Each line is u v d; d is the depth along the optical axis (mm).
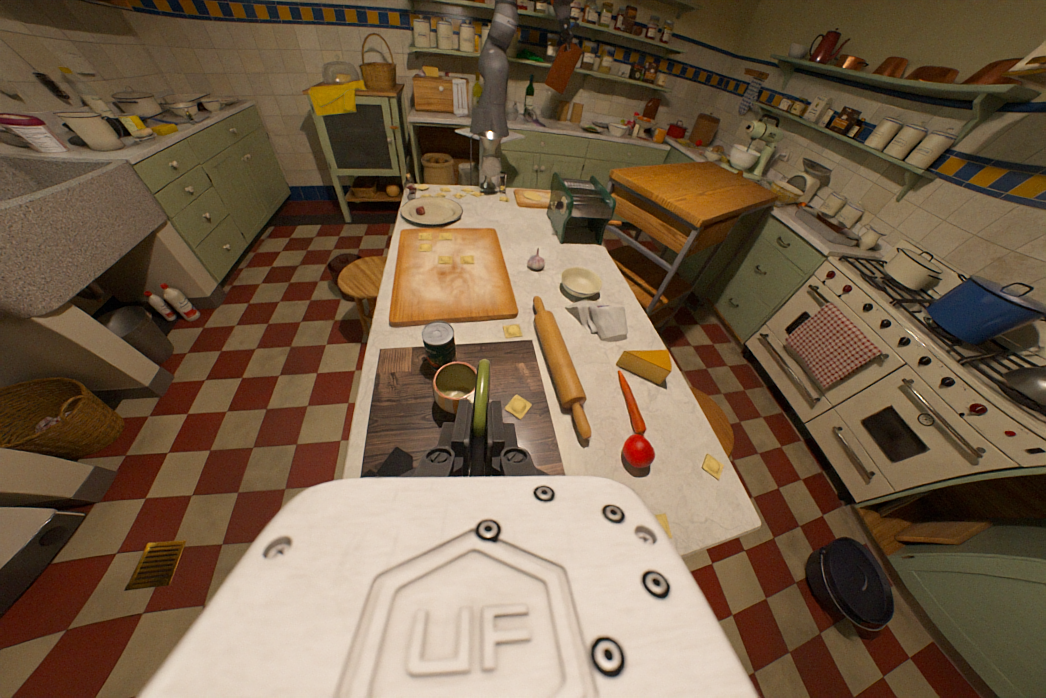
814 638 970
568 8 1507
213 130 1560
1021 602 791
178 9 1483
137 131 1170
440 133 2411
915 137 1209
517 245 1037
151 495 996
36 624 742
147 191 1155
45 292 817
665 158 2537
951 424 922
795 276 1547
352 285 1300
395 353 669
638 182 1206
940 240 1234
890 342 1121
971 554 872
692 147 2338
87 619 757
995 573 821
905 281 1232
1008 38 1023
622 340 797
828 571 992
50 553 812
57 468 843
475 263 901
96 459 1032
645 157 2435
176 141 1309
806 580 1113
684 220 1112
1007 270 1044
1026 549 820
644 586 53
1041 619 770
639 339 809
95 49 1335
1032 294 996
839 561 1016
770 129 1734
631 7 1797
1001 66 956
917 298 1269
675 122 2666
